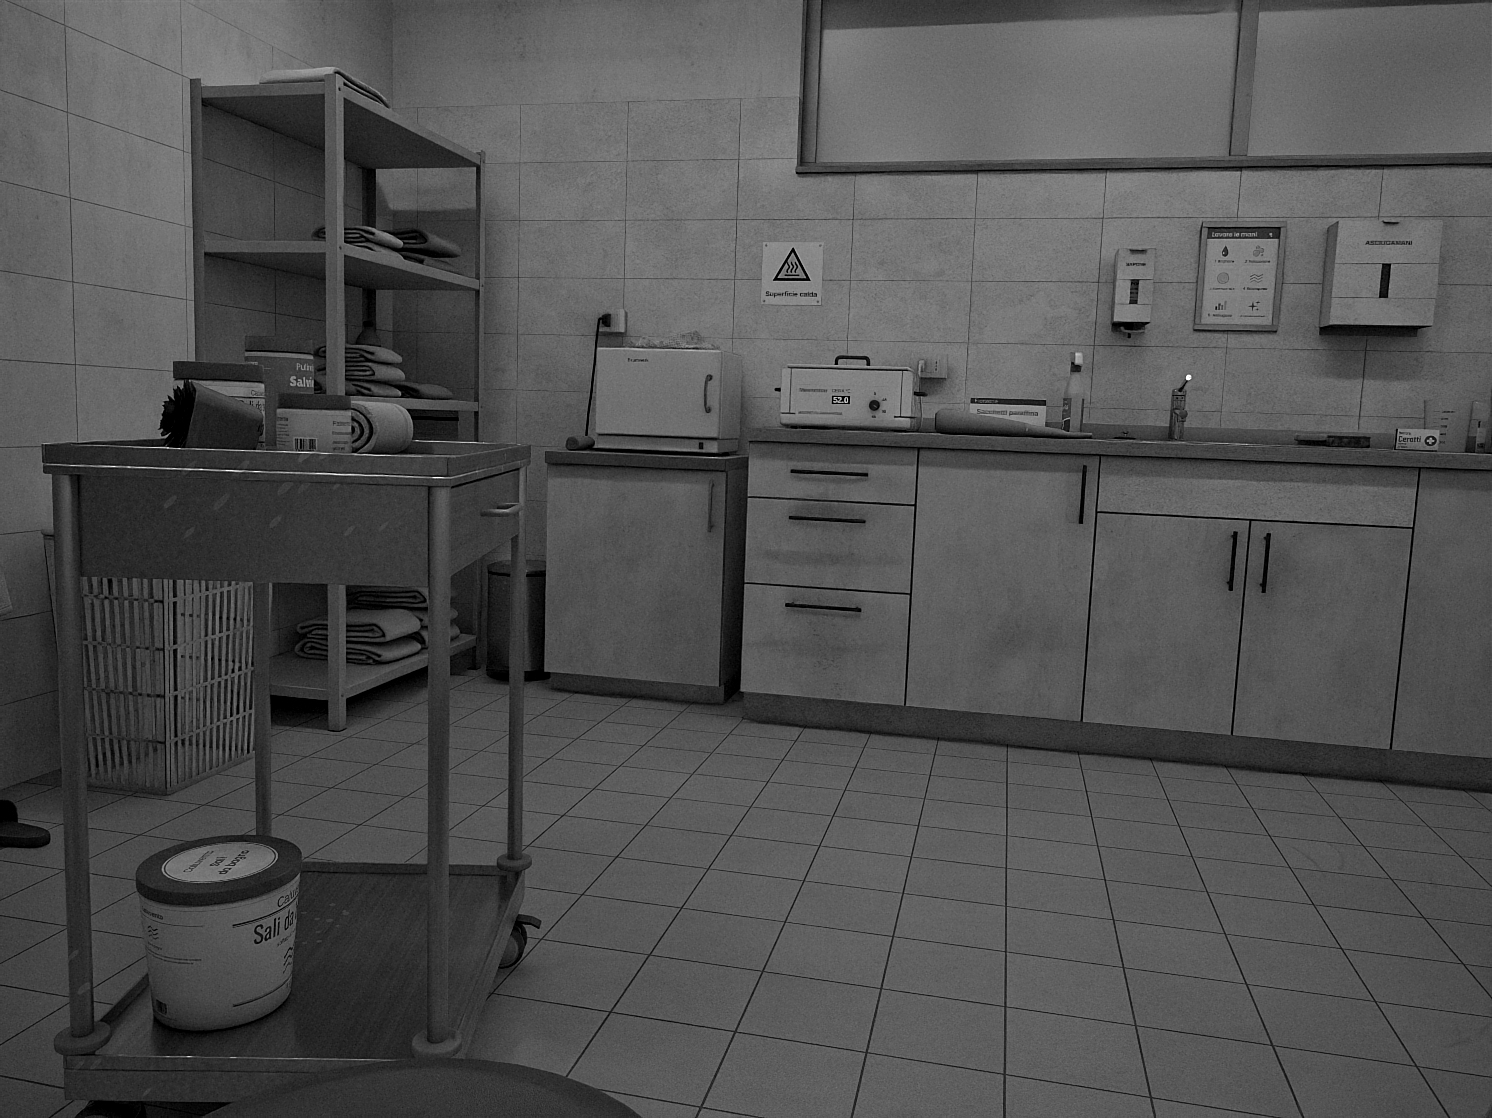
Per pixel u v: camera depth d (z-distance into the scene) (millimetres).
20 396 2675
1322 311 3506
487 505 1574
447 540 1302
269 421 1744
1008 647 3288
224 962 1429
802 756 3183
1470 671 3020
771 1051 1692
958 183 3742
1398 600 3042
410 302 4227
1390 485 3017
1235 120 3595
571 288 4080
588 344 4087
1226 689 3164
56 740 2840
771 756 3173
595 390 4099
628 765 3046
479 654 4111
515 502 1811
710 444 3676
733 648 3818
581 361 4100
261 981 1465
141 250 3016
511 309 4140
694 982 1890
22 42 2623
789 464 3378
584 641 3746
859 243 3834
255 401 1535
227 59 3294
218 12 3246
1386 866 2515
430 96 4126
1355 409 3543
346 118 3320
